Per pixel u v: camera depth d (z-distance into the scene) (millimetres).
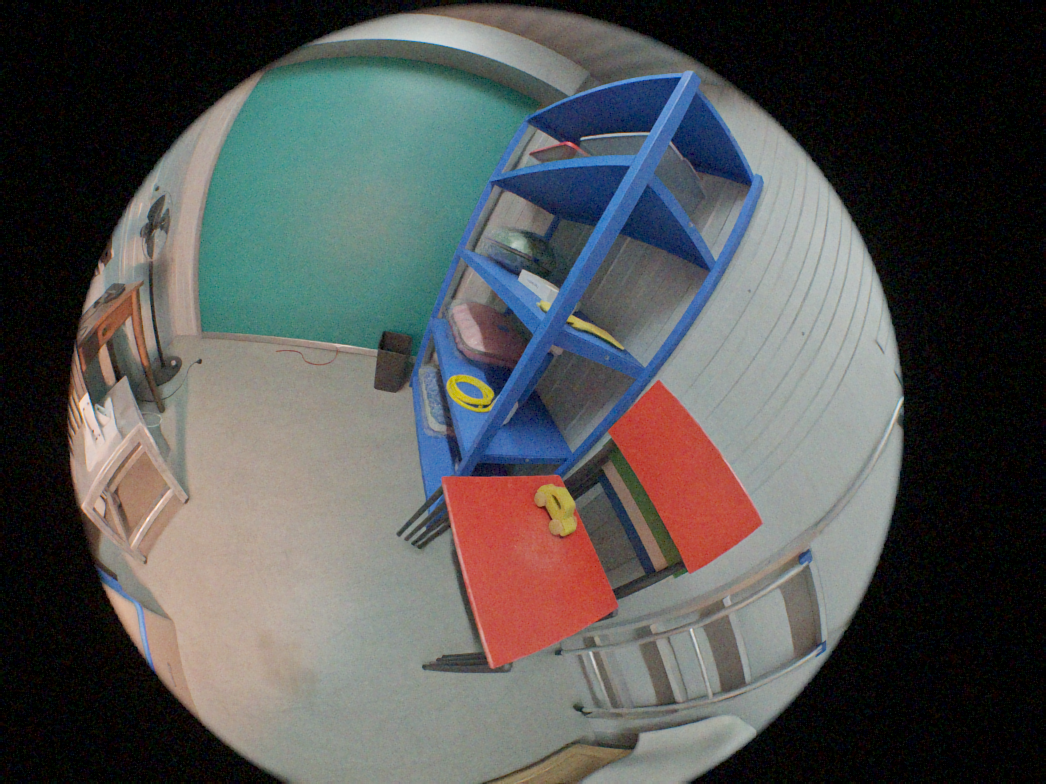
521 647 308
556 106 439
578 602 405
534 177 660
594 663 557
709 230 444
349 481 1027
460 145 858
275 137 397
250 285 1025
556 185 650
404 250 1278
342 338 1562
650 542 480
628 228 701
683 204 494
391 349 1577
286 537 718
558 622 362
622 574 673
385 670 534
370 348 1690
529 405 1072
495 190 1110
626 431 526
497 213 1264
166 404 640
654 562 454
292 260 1058
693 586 454
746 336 411
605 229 335
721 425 485
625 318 792
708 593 388
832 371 172
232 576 483
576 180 520
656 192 291
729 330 458
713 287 463
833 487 155
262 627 427
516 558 440
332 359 1536
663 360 631
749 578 283
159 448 510
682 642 400
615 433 549
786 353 305
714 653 289
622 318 798
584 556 496
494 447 799
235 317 1107
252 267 954
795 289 236
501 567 415
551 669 705
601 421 809
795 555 211
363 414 1334
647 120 286
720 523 307
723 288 451
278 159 536
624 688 455
